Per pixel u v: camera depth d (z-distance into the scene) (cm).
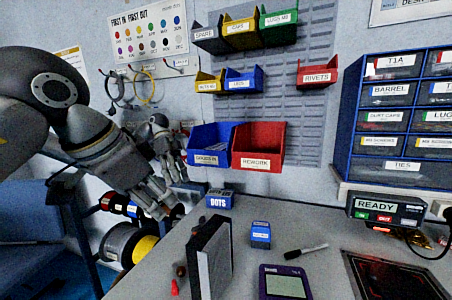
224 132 74.3
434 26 46.5
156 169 95.8
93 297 119.9
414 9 46.6
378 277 37.2
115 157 20.9
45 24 97.0
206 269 29.0
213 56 68.8
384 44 50.8
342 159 51.1
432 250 45.0
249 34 49.3
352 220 57.8
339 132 56.2
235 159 49.6
